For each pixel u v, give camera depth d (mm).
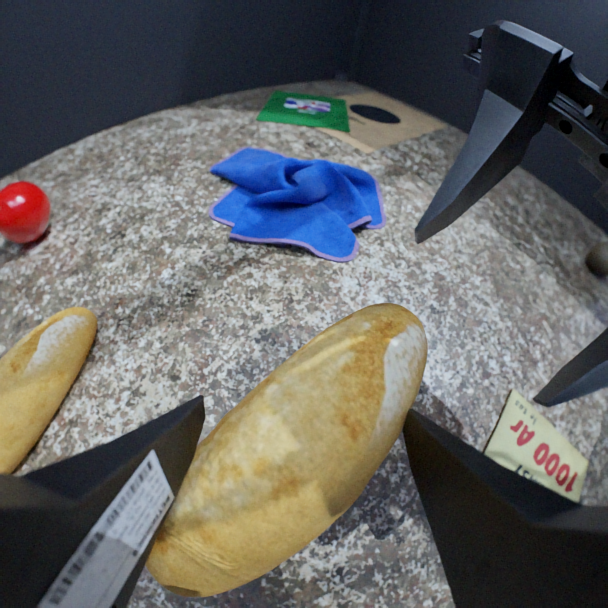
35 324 184
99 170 319
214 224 272
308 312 225
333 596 111
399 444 170
